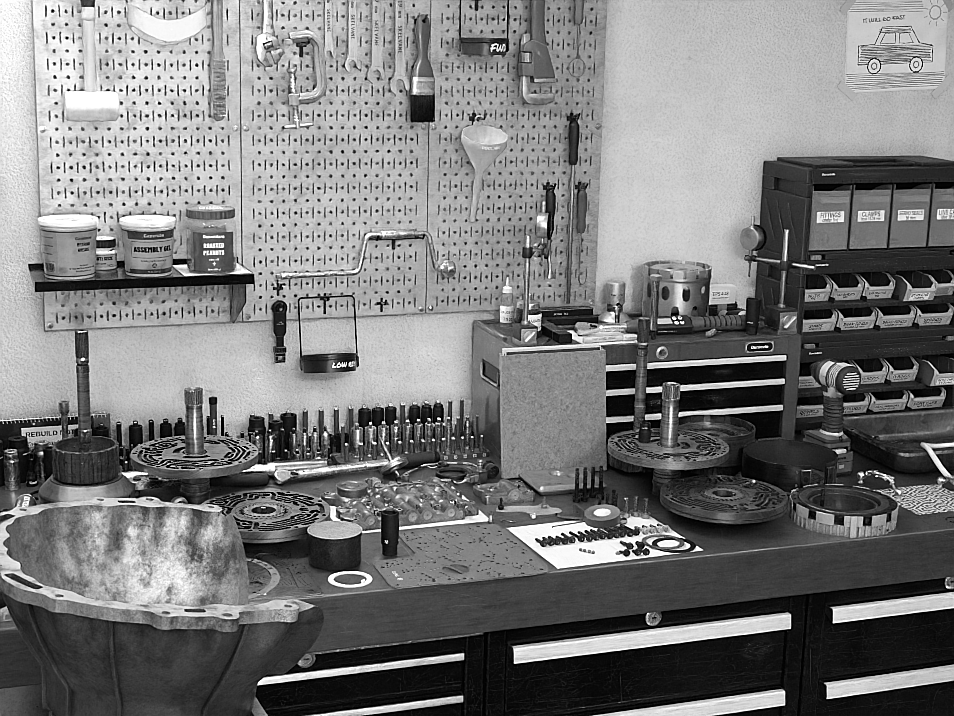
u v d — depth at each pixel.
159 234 3.063
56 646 1.910
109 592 2.213
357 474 3.267
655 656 2.905
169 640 1.866
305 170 3.302
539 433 3.270
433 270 3.448
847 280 3.702
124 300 3.235
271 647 1.946
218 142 3.228
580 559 2.799
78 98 3.046
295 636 1.993
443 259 3.450
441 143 3.390
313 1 3.229
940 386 3.752
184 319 3.286
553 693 2.849
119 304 3.233
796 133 3.698
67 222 2.996
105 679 1.919
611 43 3.491
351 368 3.342
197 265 3.115
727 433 3.390
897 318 3.702
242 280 3.137
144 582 2.240
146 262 3.069
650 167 3.590
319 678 2.685
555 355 3.265
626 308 3.649
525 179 3.473
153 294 3.252
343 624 2.627
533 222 3.503
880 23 3.707
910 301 3.670
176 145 3.201
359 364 3.459
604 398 3.312
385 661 2.706
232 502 2.913
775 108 3.664
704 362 3.403
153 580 2.245
